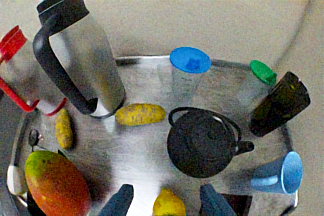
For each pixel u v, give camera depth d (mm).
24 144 204
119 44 364
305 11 126
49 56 74
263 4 200
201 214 157
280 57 358
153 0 246
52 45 104
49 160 101
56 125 211
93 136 238
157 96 291
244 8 235
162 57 333
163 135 244
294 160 125
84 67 145
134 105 242
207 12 271
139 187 193
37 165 82
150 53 404
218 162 147
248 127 252
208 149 151
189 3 252
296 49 258
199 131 163
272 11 207
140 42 364
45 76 194
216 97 293
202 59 211
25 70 136
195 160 150
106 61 175
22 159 180
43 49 66
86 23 119
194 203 178
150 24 311
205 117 176
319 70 165
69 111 267
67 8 85
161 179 202
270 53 355
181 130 169
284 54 334
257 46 343
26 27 191
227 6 243
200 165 148
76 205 102
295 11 158
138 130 249
